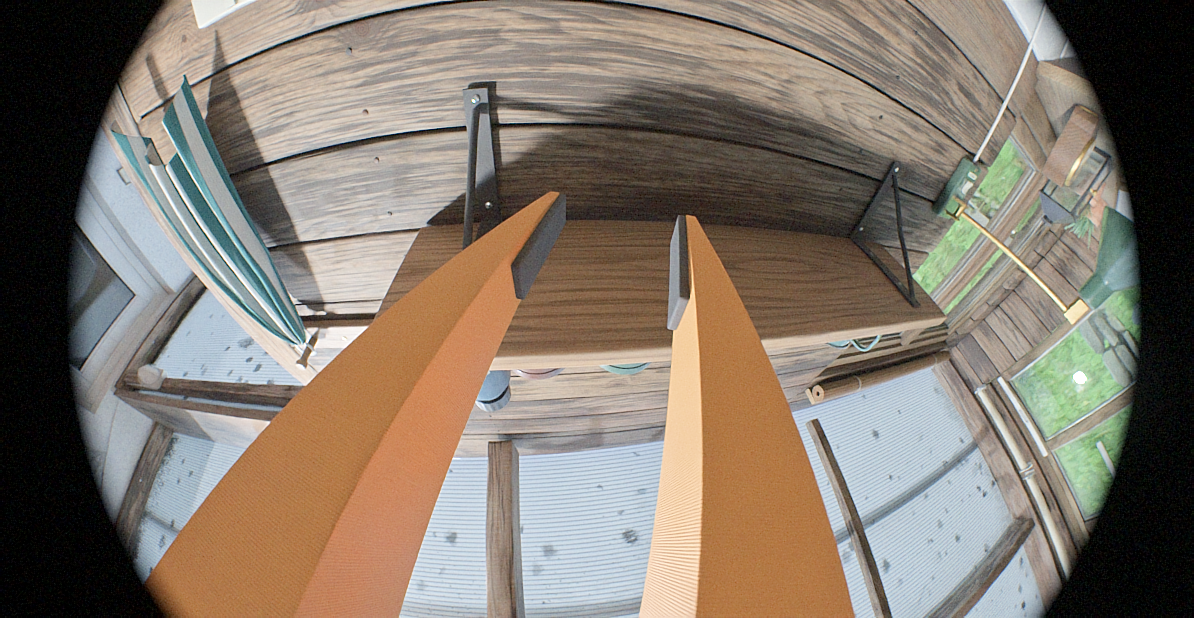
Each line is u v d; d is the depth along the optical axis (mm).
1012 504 612
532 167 291
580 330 231
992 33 136
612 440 989
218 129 156
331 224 286
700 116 268
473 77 214
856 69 221
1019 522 538
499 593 534
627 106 256
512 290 59
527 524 867
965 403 1016
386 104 211
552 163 291
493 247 54
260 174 212
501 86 225
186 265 948
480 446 909
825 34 197
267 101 164
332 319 402
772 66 227
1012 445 689
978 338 983
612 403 749
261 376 787
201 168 143
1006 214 474
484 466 995
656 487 970
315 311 383
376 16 164
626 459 1041
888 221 396
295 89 169
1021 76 162
